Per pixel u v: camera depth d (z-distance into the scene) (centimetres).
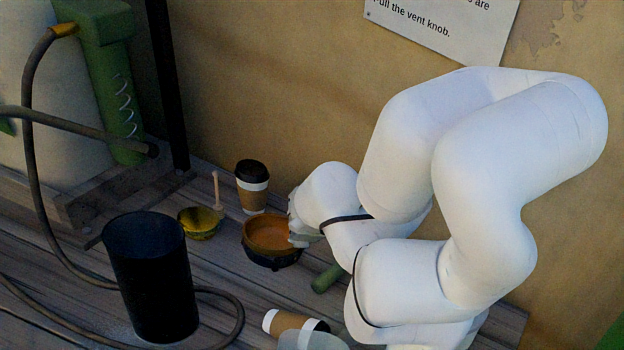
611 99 79.1
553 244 100.9
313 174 65.3
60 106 79.3
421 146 44.8
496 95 47.3
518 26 76.1
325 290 97.7
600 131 41.6
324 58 89.1
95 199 90.0
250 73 95.7
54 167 85.4
